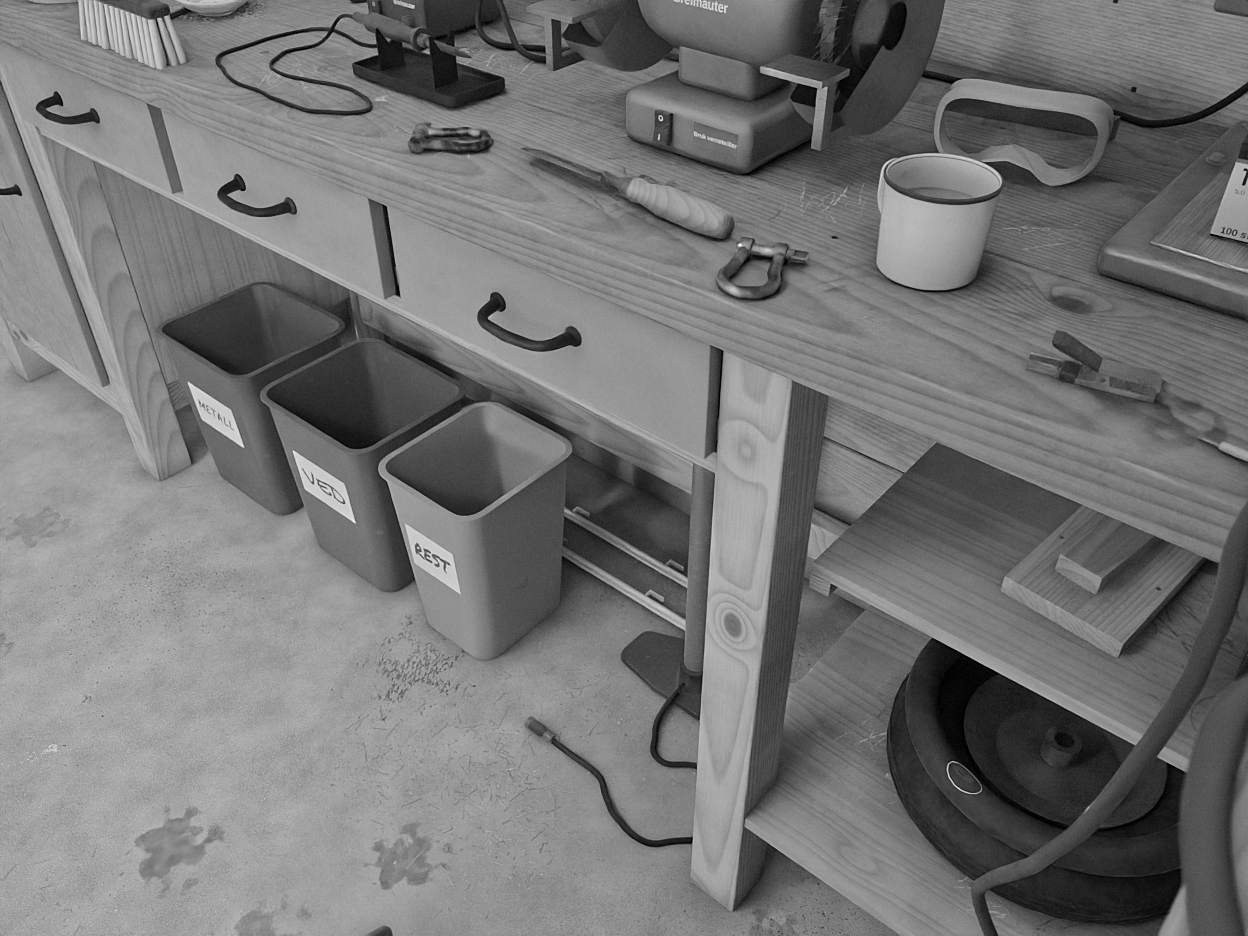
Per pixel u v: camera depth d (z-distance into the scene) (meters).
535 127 1.099
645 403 0.982
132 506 2.018
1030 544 1.098
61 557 1.910
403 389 1.858
